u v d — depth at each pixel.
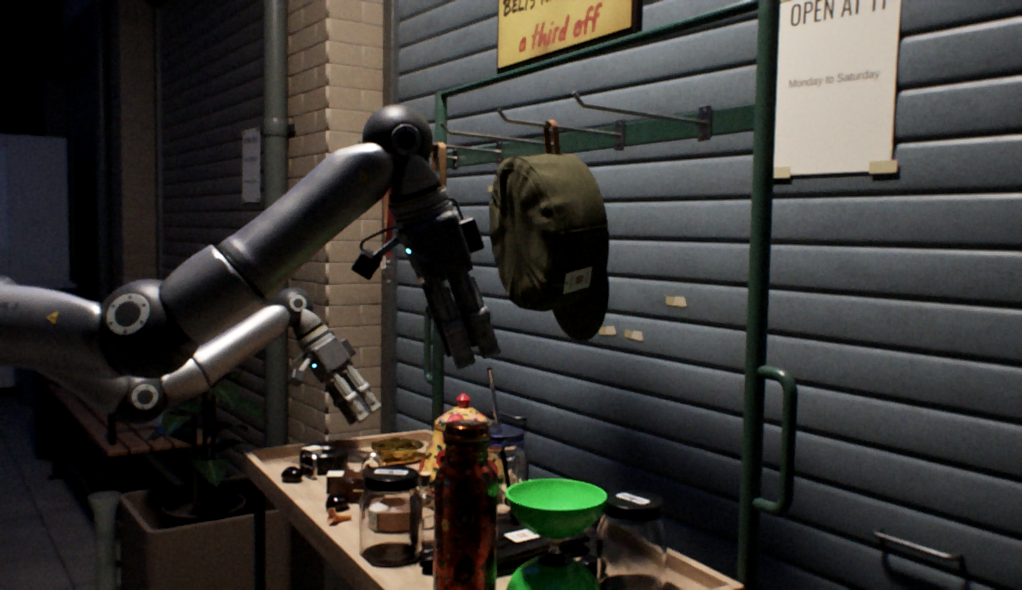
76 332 0.809
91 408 3.665
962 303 1.205
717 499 1.574
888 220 1.283
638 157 1.715
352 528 1.276
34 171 6.134
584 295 1.178
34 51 8.579
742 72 1.498
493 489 0.998
